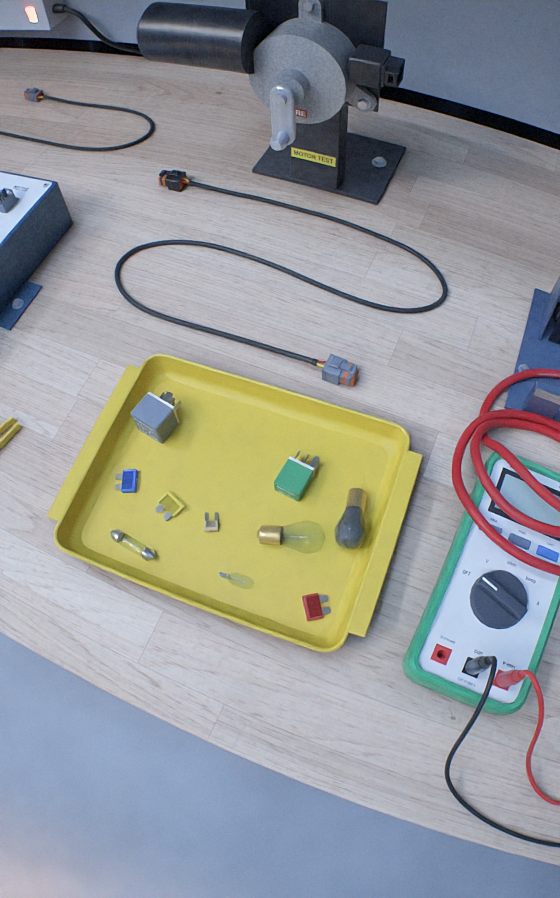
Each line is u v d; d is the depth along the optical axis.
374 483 0.492
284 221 0.632
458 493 0.452
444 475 0.498
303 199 0.648
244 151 0.691
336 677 0.428
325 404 0.502
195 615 0.451
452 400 0.530
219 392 0.533
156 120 0.729
